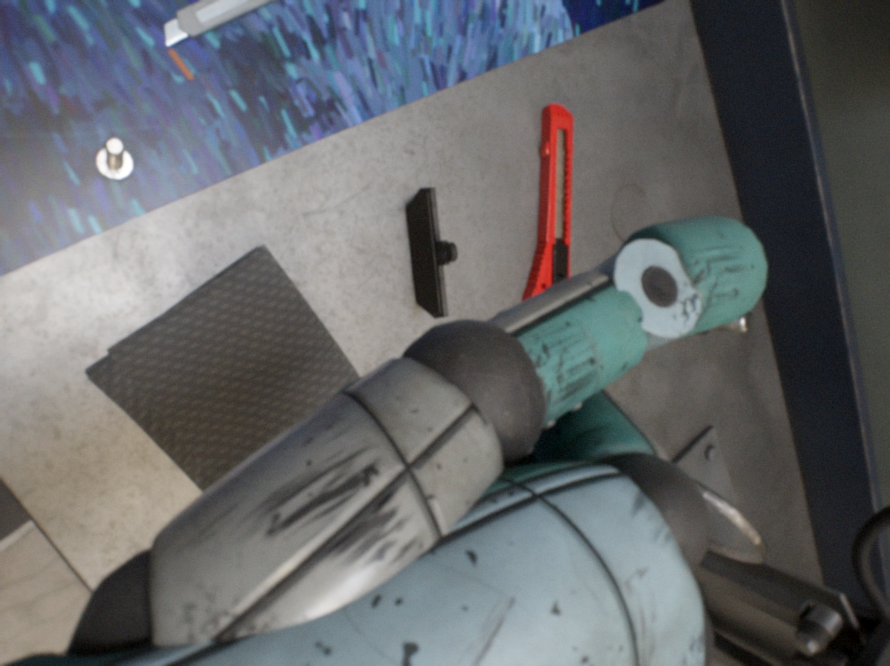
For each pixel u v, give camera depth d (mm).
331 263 359
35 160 274
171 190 306
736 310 115
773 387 630
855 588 698
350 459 70
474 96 400
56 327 287
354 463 70
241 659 56
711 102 532
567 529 71
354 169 360
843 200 519
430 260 362
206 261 321
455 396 80
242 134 322
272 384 333
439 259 355
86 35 279
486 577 65
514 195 425
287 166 339
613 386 498
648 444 94
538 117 430
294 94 334
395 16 361
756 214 558
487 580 65
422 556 67
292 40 330
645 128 490
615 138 473
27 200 273
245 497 68
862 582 355
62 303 288
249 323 321
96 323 296
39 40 269
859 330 569
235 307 317
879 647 402
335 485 67
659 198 507
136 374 304
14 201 271
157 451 317
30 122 271
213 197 320
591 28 445
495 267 423
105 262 296
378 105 361
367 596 62
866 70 454
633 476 84
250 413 333
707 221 115
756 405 616
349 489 67
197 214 316
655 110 494
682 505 81
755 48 480
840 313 540
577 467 82
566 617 64
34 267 280
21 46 266
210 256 322
